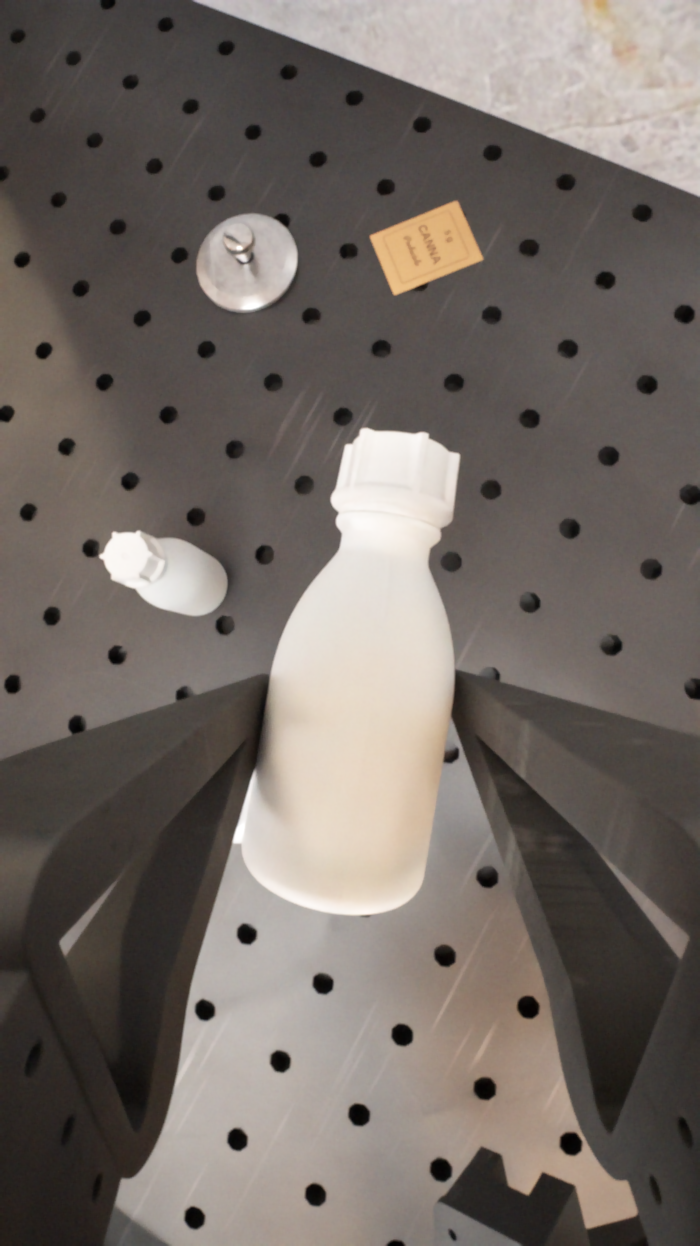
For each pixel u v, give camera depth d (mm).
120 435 349
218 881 89
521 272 333
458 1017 295
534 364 327
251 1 356
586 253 330
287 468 336
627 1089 65
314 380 340
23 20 389
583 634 309
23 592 345
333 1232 291
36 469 352
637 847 52
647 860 51
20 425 357
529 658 310
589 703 305
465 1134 289
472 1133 289
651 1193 53
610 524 313
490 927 298
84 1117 52
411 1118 293
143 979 71
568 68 301
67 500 348
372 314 340
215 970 310
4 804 53
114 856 56
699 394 315
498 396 327
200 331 351
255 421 341
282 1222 294
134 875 82
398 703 96
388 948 302
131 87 383
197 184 361
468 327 333
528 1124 287
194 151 364
